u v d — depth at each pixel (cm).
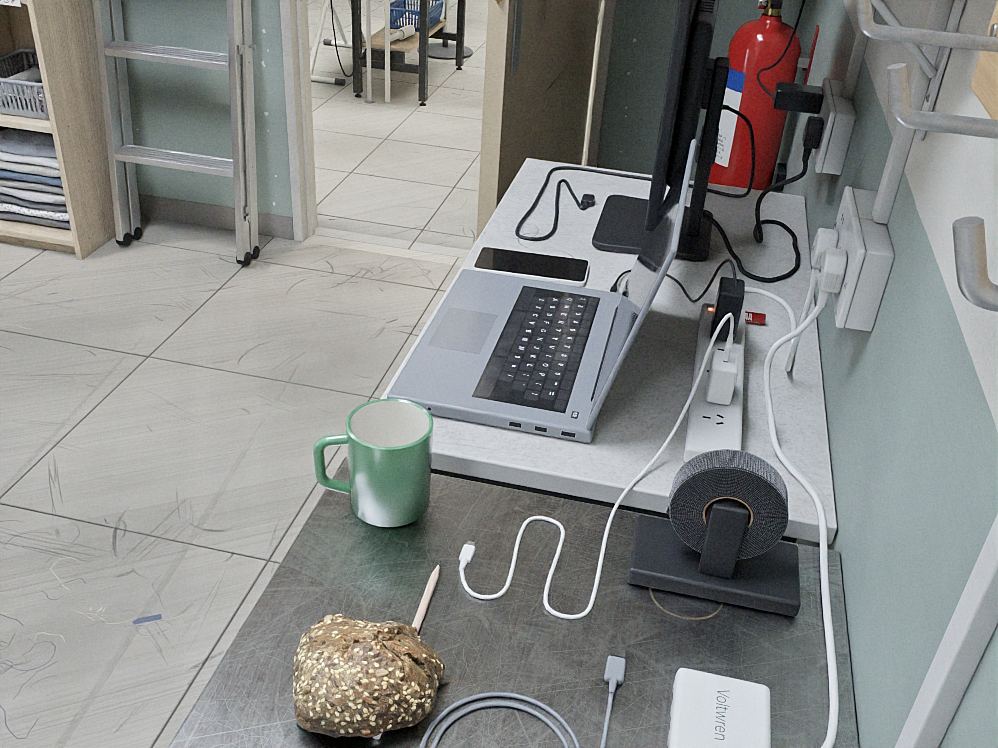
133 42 277.5
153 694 163.1
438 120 424.1
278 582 84.1
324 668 71.2
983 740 50.9
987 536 55.4
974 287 27.0
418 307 281.4
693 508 83.6
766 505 81.7
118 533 195.1
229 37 264.1
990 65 59.7
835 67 159.3
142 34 288.9
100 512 199.9
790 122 222.4
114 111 283.4
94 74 283.5
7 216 297.5
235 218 287.3
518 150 203.4
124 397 234.7
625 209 155.6
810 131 133.2
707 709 71.8
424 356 113.2
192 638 173.7
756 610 84.8
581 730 73.2
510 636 80.5
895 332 86.0
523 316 122.7
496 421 104.6
